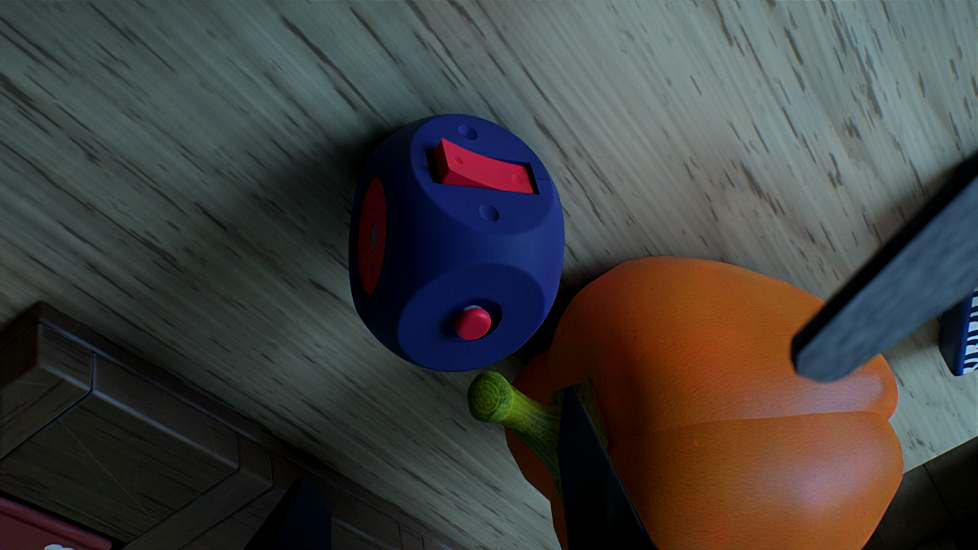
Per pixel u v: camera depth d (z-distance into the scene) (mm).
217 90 205
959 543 2445
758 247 277
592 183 246
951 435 377
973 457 2203
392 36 205
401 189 199
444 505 333
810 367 89
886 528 2358
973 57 245
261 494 277
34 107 198
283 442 288
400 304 200
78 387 231
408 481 318
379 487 317
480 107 222
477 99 221
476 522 345
